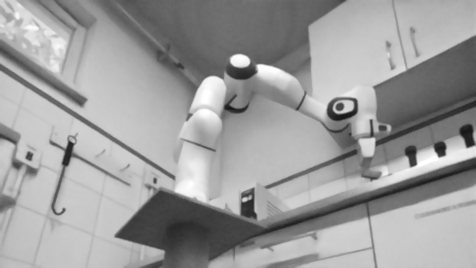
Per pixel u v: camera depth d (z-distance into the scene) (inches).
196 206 38.72
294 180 81.86
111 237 66.52
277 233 49.48
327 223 45.19
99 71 74.81
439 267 35.83
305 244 46.08
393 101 65.15
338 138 73.64
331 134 72.64
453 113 64.96
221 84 54.00
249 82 54.42
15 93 59.56
